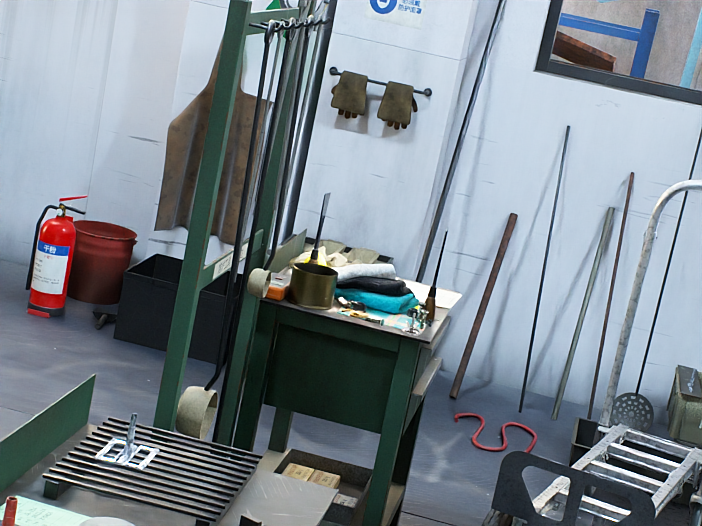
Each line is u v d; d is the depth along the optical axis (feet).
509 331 22.404
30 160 23.262
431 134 21.277
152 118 22.807
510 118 21.864
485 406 21.344
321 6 21.242
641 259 17.885
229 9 10.850
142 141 22.896
